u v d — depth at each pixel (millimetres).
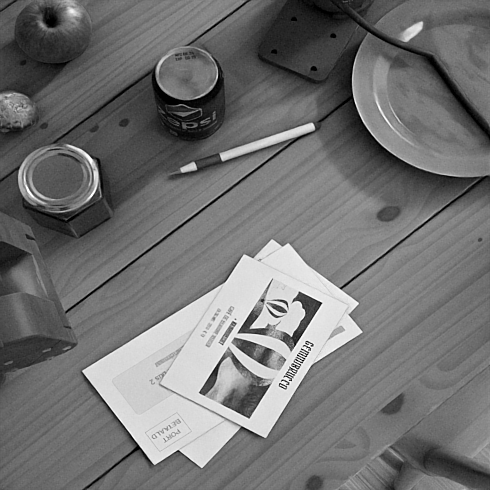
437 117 1077
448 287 1051
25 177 972
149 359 1033
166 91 963
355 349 1038
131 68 1096
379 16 1108
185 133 1051
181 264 1054
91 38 1102
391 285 1051
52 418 1024
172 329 1039
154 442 1017
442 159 1058
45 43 1043
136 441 1017
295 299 1044
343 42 1090
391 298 1048
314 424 1023
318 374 1033
